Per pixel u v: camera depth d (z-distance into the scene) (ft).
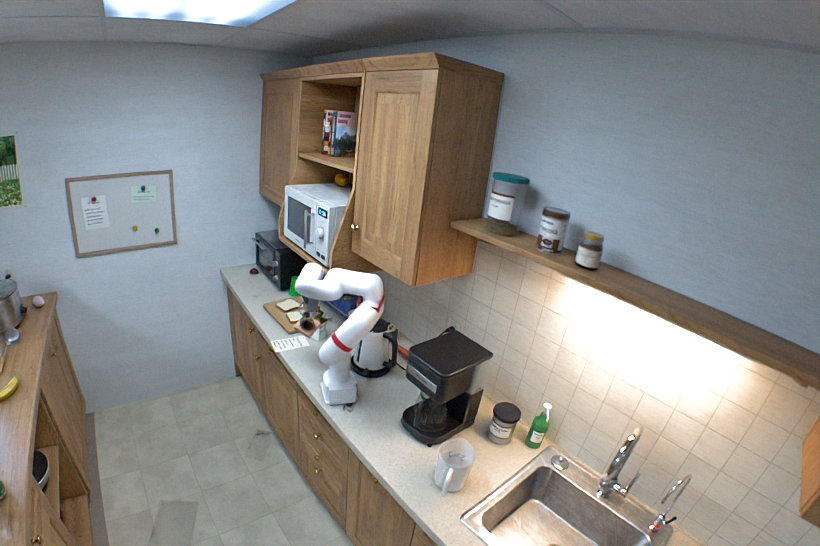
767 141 2.319
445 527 3.239
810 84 1.957
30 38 4.100
